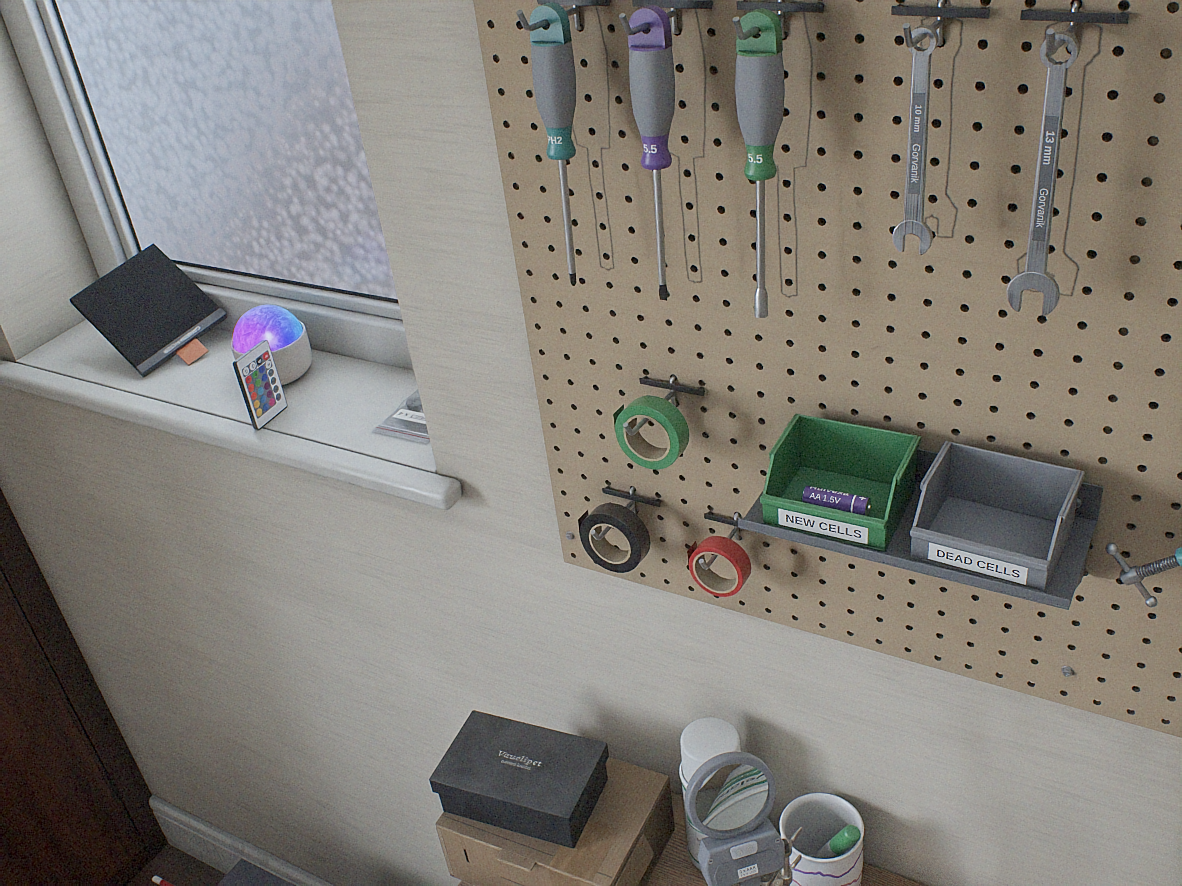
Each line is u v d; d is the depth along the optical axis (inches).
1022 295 30.00
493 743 47.52
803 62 29.56
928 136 28.97
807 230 32.12
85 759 79.62
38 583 73.55
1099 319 29.30
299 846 76.82
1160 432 30.11
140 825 85.29
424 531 50.34
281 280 57.74
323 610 58.34
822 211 31.58
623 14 28.21
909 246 30.85
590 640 48.64
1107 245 28.19
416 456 48.61
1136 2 25.00
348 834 71.75
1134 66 25.72
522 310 40.38
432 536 50.24
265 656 64.27
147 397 55.65
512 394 42.92
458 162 38.22
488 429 44.64
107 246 61.73
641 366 37.84
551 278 37.73
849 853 43.29
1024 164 28.15
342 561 54.96
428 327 43.23
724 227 33.41
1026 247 29.25
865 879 46.63
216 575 62.03
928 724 41.41
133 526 63.82
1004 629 36.38
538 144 35.10
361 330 55.04
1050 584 30.53
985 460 32.57
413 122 38.25
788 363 34.87
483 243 39.60
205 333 58.69
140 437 58.19
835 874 43.66
